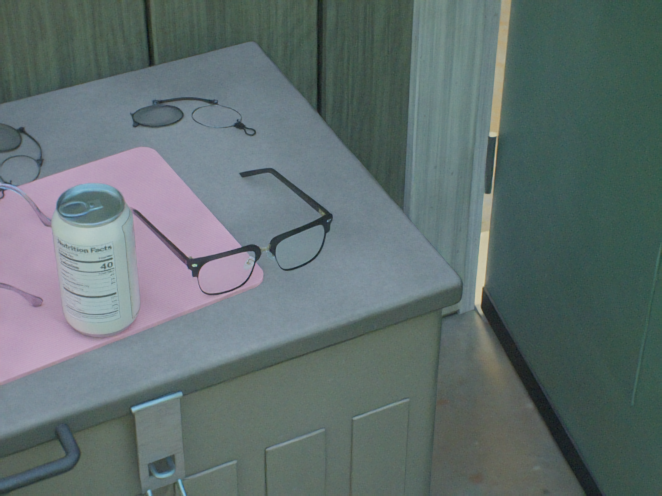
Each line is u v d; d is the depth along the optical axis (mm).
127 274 1289
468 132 1952
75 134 1558
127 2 1639
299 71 1798
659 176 1548
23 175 1504
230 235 1432
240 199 1480
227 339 1329
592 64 1655
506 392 2045
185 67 1655
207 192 1488
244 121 1579
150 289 1372
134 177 1498
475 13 1844
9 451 1256
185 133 1562
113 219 1253
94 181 1492
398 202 1996
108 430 1309
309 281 1389
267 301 1368
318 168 1520
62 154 1532
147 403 1291
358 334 1369
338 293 1377
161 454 1334
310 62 1798
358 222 1455
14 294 1365
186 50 1709
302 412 1410
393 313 1375
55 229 1261
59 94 1612
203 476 1391
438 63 1863
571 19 1688
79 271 1269
